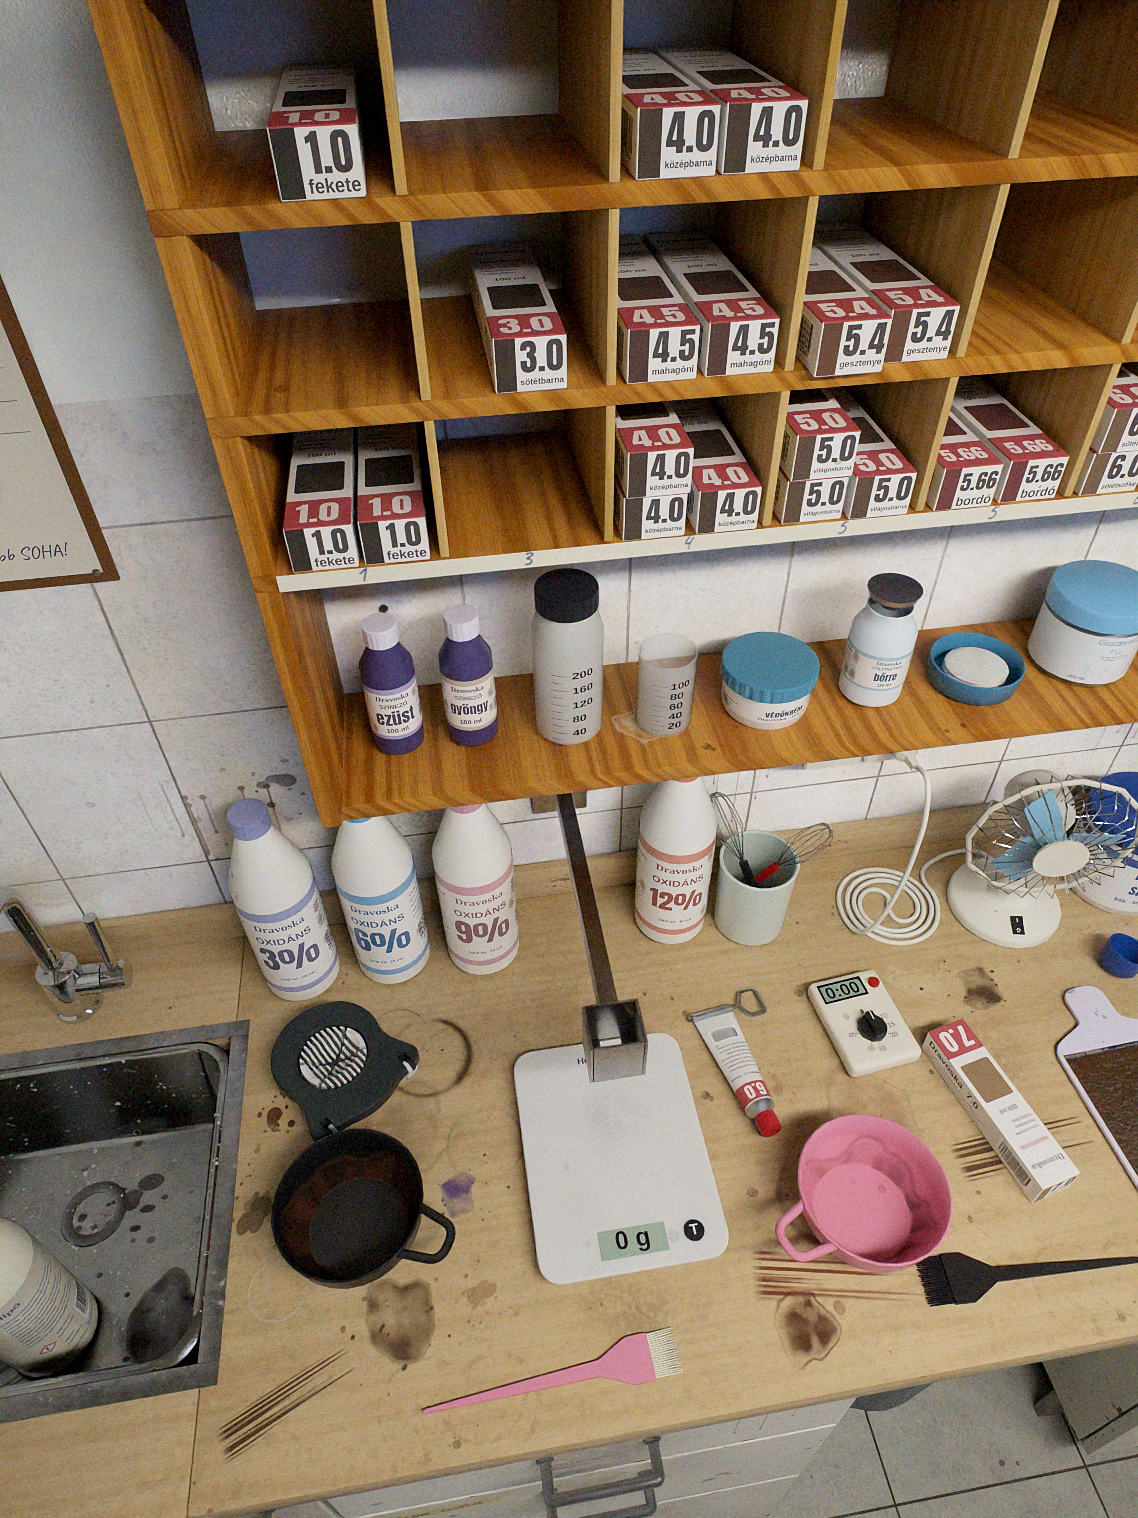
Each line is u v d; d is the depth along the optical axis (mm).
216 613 828
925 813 959
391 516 604
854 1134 894
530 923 1115
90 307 651
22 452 703
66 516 741
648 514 627
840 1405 882
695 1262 850
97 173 600
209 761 939
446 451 735
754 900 1025
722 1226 854
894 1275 840
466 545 638
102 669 849
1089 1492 1433
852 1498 1432
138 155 454
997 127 520
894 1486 1442
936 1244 799
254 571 613
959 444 662
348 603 841
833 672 915
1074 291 635
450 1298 832
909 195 618
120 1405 779
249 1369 796
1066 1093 957
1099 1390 1325
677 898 1026
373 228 644
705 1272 844
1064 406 658
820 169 504
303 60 577
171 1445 759
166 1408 777
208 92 581
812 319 560
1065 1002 1026
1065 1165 874
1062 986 1044
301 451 670
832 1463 1463
